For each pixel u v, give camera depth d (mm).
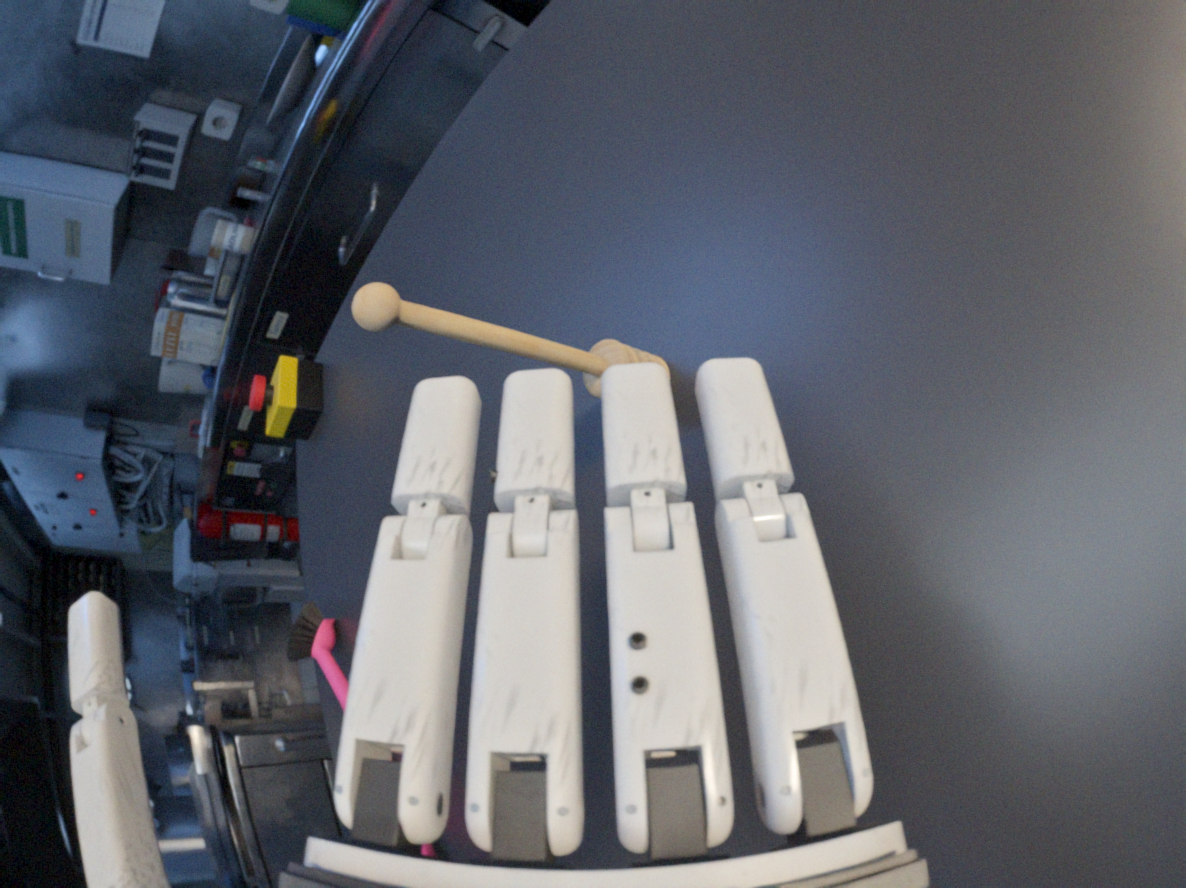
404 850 51
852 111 134
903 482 120
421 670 66
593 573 197
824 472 137
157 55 620
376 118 556
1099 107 72
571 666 67
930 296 117
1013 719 85
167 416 1763
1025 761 79
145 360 1433
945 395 113
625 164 212
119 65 582
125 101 666
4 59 355
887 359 126
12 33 323
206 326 857
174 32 597
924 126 116
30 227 671
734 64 171
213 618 3150
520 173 276
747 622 69
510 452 91
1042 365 93
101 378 1397
